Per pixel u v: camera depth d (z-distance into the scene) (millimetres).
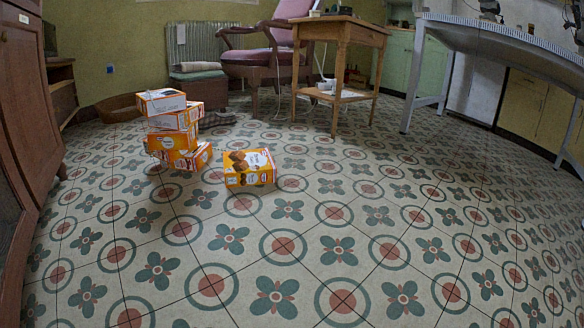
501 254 412
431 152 1047
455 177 816
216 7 1756
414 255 472
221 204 646
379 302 370
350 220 600
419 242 510
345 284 417
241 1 1865
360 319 341
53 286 285
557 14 512
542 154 1119
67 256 375
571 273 218
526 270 330
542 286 257
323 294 398
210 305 363
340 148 1036
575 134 730
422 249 487
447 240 503
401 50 2207
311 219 604
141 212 579
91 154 893
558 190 653
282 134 1167
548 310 184
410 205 655
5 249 208
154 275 403
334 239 537
